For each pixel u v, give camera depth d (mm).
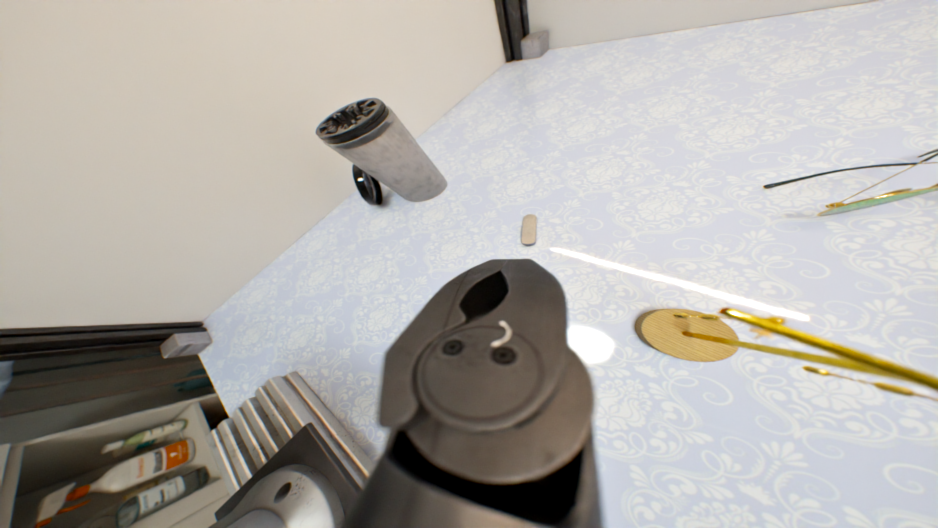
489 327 81
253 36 234
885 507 116
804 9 280
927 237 157
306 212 386
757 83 256
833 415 135
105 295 283
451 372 67
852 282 158
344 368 255
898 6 245
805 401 140
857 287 156
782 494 128
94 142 212
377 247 330
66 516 660
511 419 52
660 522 137
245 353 315
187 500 599
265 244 374
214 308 384
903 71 212
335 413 233
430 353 75
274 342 308
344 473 175
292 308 328
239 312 363
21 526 617
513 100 395
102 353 1196
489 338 76
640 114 289
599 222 239
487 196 308
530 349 69
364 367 247
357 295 299
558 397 63
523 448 54
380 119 213
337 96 313
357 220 377
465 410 56
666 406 159
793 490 127
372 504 50
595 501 50
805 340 67
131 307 308
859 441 128
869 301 151
